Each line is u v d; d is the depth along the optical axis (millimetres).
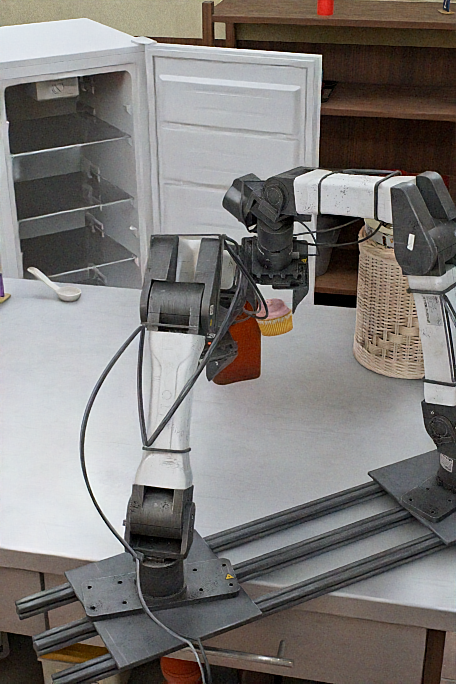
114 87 2830
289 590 1351
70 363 1949
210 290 1279
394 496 1525
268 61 2552
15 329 2077
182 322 1286
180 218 2829
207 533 1490
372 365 1911
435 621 1359
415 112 3491
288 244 1616
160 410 1281
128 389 1860
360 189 1441
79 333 2060
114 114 2874
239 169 2700
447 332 1429
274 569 1411
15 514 1533
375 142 3973
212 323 1300
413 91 3747
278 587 1391
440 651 1419
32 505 1552
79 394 1845
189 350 1278
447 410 1463
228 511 1536
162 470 1278
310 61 2514
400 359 1876
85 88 2993
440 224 1408
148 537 1317
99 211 3147
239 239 2791
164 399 1281
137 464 1647
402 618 1368
